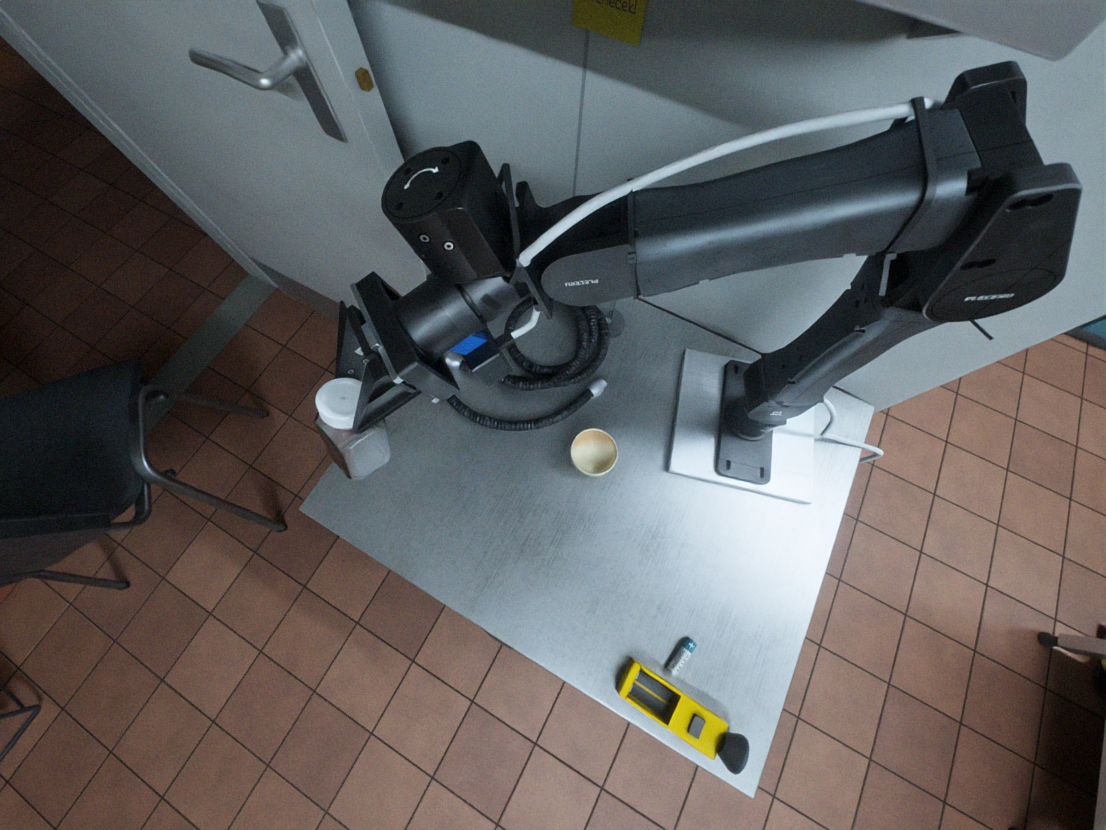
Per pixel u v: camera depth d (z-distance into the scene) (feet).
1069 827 3.343
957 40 0.958
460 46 1.611
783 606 1.770
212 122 2.296
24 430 3.022
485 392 2.120
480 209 0.806
